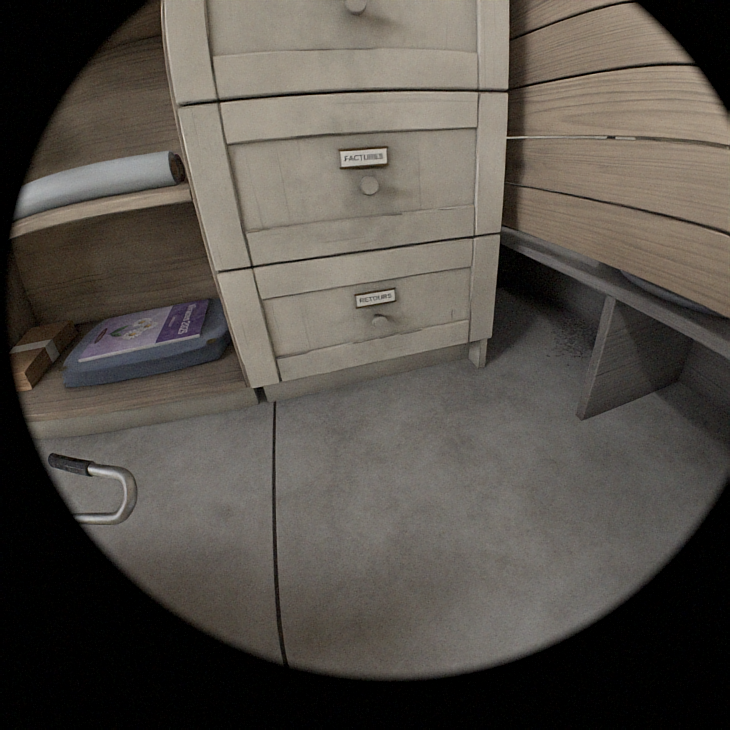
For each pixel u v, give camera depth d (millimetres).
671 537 403
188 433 670
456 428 656
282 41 440
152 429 679
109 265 902
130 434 664
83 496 509
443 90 541
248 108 459
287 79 458
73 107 711
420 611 374
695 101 314
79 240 849
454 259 654
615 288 518
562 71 500
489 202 625
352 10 418
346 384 791
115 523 302
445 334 723
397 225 594
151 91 766
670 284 401
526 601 371
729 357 352
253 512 510
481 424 661
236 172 495
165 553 437
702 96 302
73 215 457
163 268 952
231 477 572
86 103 721
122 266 914
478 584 399
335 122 500
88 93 713
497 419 670
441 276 669
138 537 455
